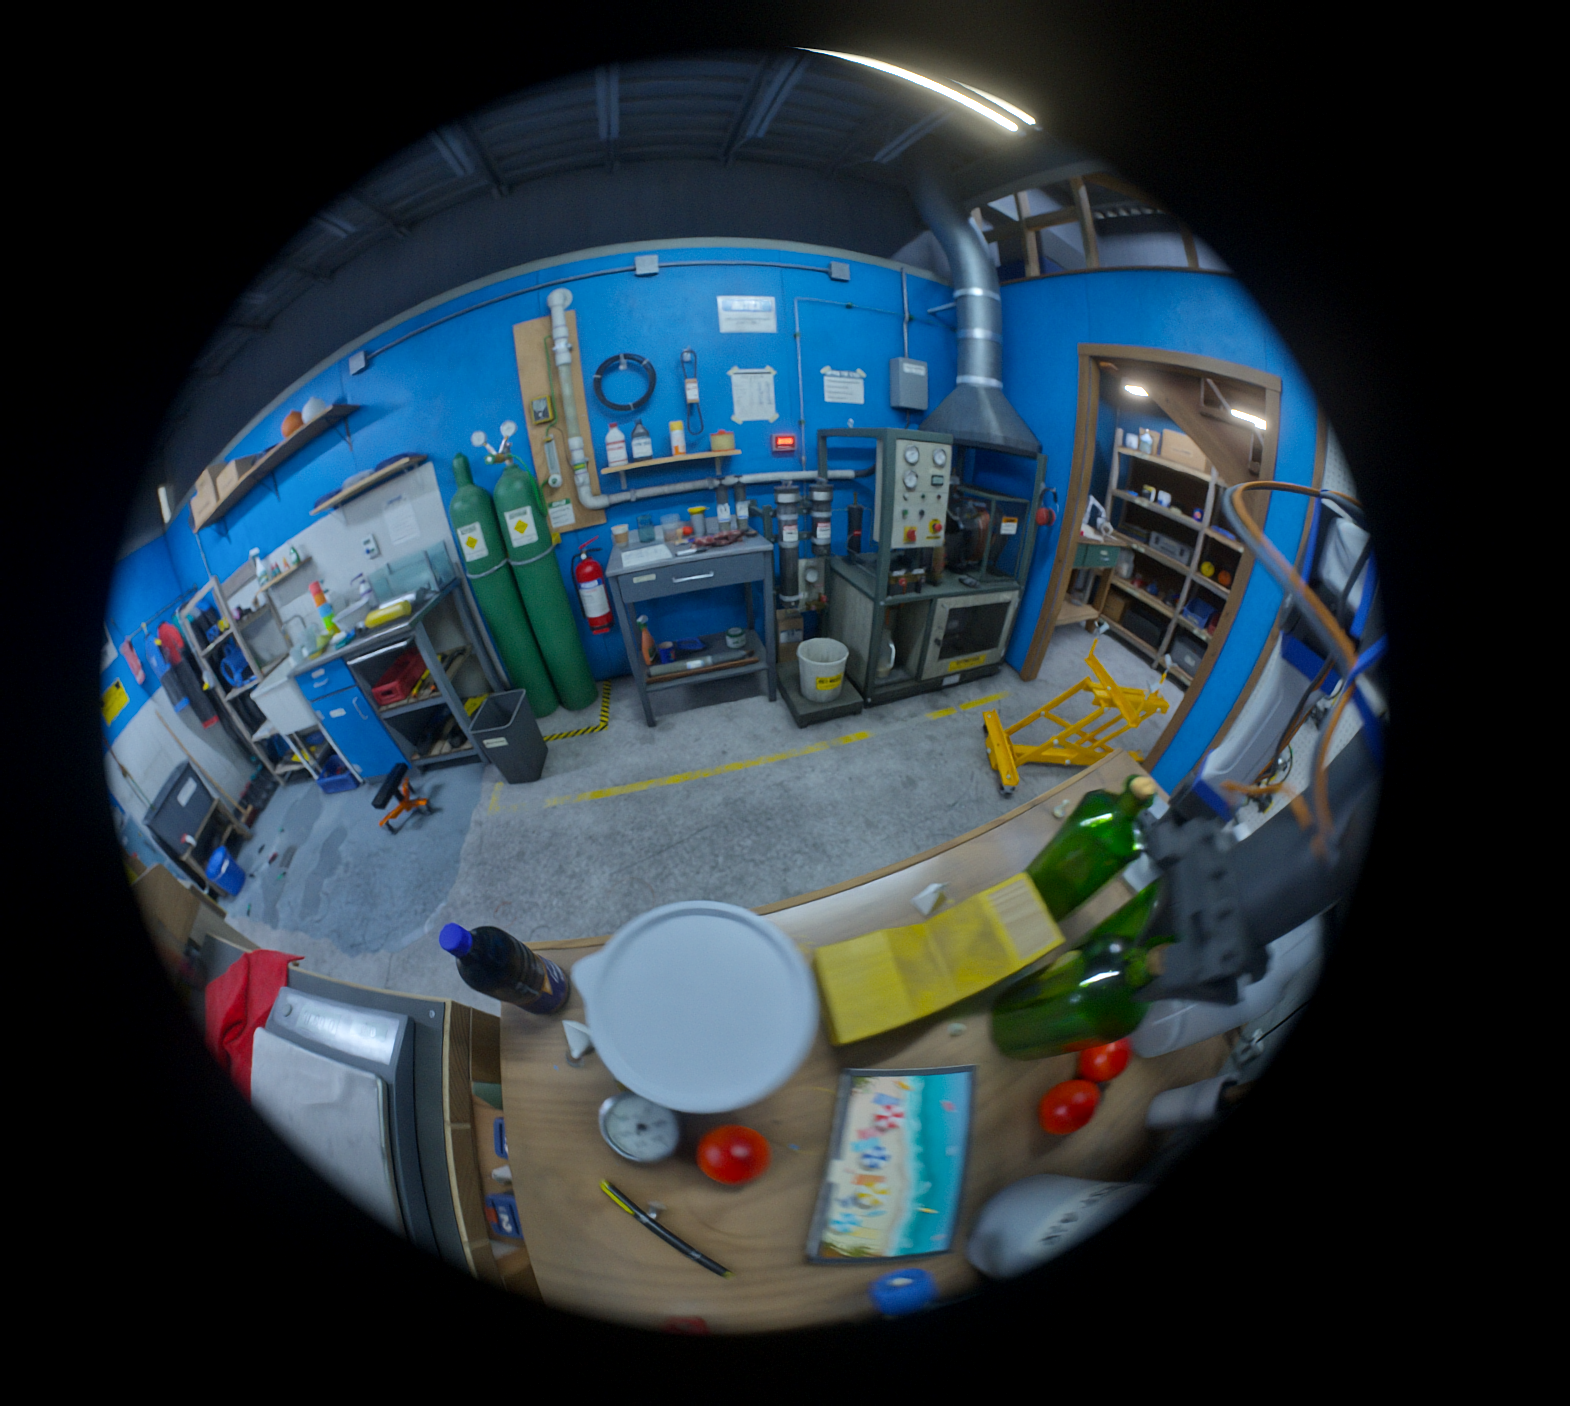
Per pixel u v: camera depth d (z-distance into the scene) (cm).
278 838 121.7
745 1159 14.3
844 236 115.2
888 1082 19.4
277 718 120.6
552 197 70.8
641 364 135.7
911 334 148.4
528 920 114.0
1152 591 197.2
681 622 228.6
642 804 158.8
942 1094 17.4
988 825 41.4
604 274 105.2
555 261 93.6
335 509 123.1
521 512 146.6
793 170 81.8
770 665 194.9
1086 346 86.4
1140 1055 13.1
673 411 158.3
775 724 194.5
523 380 127.0
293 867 109.2
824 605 202.1
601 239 98.7
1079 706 181.7
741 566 159.8
